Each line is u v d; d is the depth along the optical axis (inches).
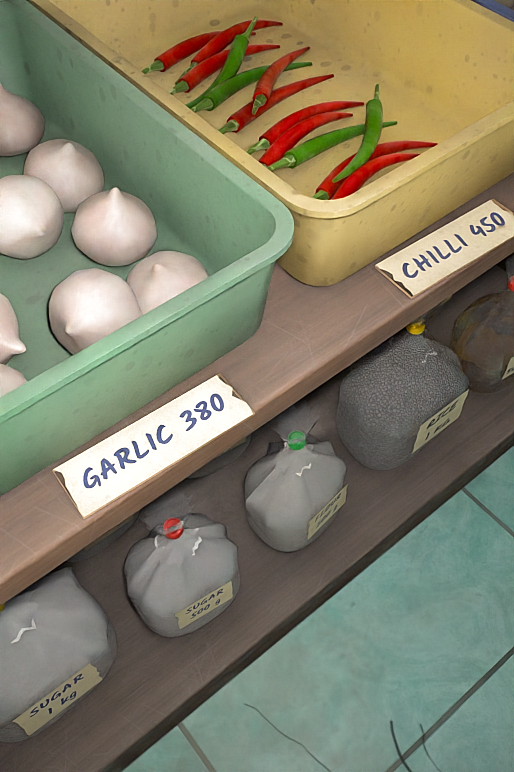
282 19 24.28
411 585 31.79
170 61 22.45
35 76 20.58
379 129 19.93
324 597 30.73
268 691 29.37
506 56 18.93
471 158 17.28
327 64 22.76
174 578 24.79
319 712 28.89
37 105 21.36
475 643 30.34
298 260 16.79
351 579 31.75
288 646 30.37
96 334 15.17
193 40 22.87
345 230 15.77
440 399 28.64
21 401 12.19
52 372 12.53
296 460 26.62
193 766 27.87
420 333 28.93
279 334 16.78
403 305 17.25
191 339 14.77
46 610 22.89
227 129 20.30
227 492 30.86
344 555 29.18
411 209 17.13
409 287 17.44
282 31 23.89
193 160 16.14
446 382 28.89
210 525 26.08
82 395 13.62
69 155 18.11
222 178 15.57
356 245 16.60
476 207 19.15
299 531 27.44
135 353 13.78
